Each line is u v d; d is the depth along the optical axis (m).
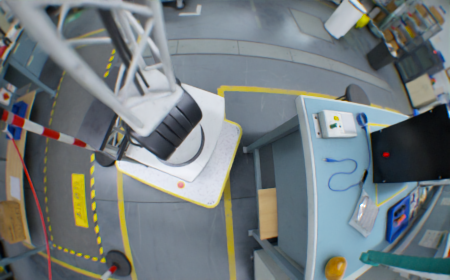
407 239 0.361
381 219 0.424
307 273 0.371
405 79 1.999
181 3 1.330
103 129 0.387
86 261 0.793
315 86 1.445
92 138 0.376
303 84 1.420
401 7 1.120
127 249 0.910
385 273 0.336
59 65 1.061
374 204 0.394
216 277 0.972
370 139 0.476
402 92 1.998
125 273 0.825
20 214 0.526
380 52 1.532
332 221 0.389
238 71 1.328
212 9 1.473
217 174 0.857
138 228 0.966
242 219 1.097
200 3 1.476
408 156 0.289
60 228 0.795
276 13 1.630
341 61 1.645
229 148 0.894
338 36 1.707
